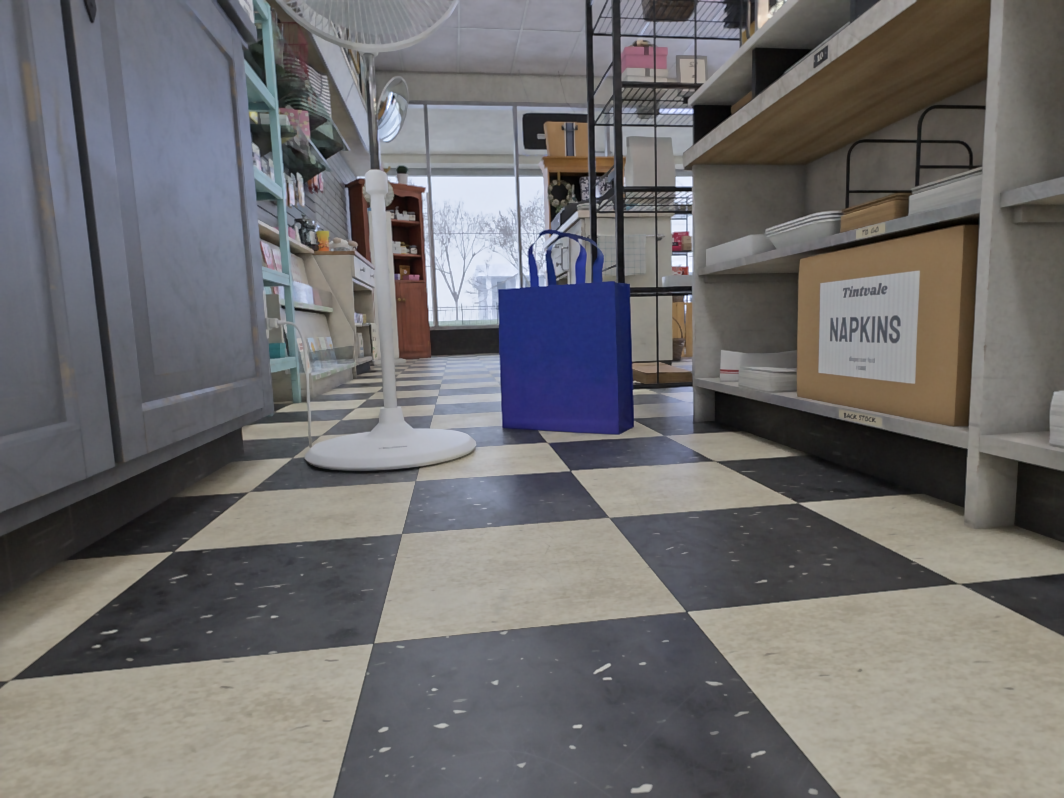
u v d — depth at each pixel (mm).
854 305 1043
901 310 935
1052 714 428
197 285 1024
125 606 651
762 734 417
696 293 1693
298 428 1861
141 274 843
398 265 6532
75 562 787
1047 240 769
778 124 1341
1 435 579
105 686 501
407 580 695
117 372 767
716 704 451
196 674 515
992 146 748
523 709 453
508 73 6884
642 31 5989
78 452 682
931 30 921
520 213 7107
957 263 827
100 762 411
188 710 465
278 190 2398
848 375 1069
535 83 6961
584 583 671
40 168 647
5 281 584
